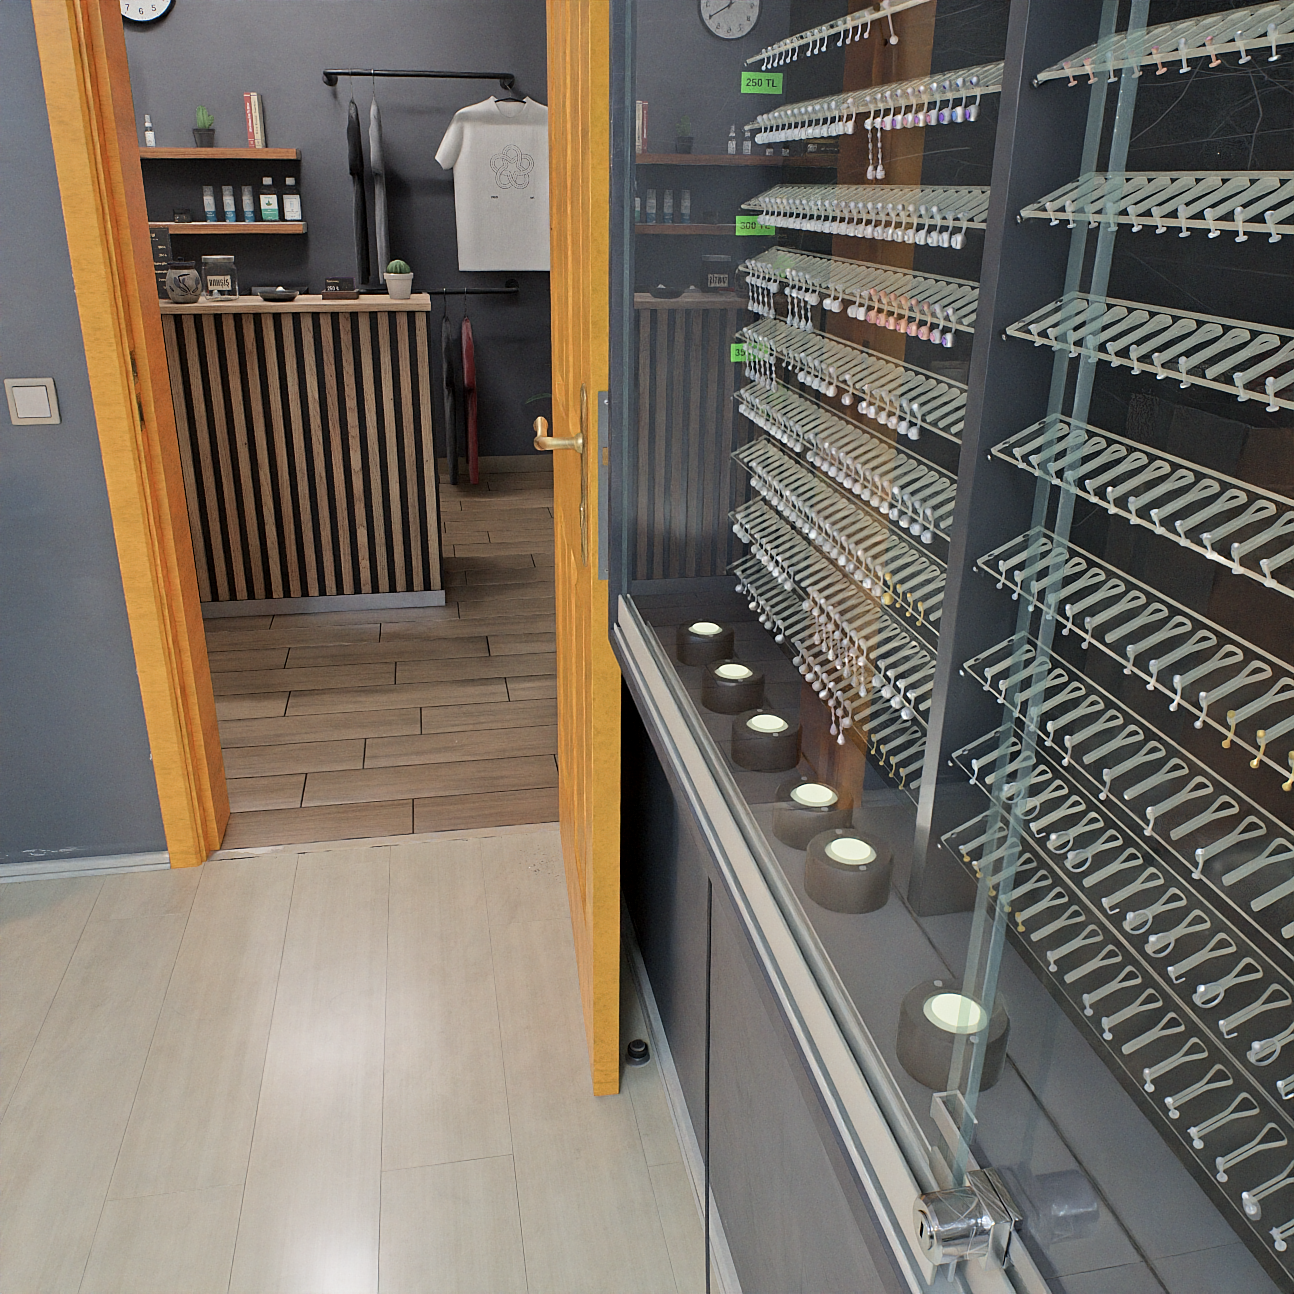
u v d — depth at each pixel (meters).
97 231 1.878
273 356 3.384
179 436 3.418
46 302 1.917
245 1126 1.700
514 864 2.372
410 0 4.752
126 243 1.946
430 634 3.569
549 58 1.854
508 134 4.847
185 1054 1.839
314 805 2.585
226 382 3.406
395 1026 1.910
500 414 5.474
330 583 3.675
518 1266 1.485
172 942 2.110
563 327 1.792
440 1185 1.605
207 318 3.310
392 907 2.225
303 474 3.530
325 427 3.510
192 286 3.273
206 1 4.614
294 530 3.595
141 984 1.998
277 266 5.041
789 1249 1.190
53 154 1.838
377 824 2.512
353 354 3.446
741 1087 1.359
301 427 3.476
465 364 4.866
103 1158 1.637
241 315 3.344
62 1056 1.828
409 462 3.579
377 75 4.573
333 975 2.031
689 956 1.621
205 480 3.480
